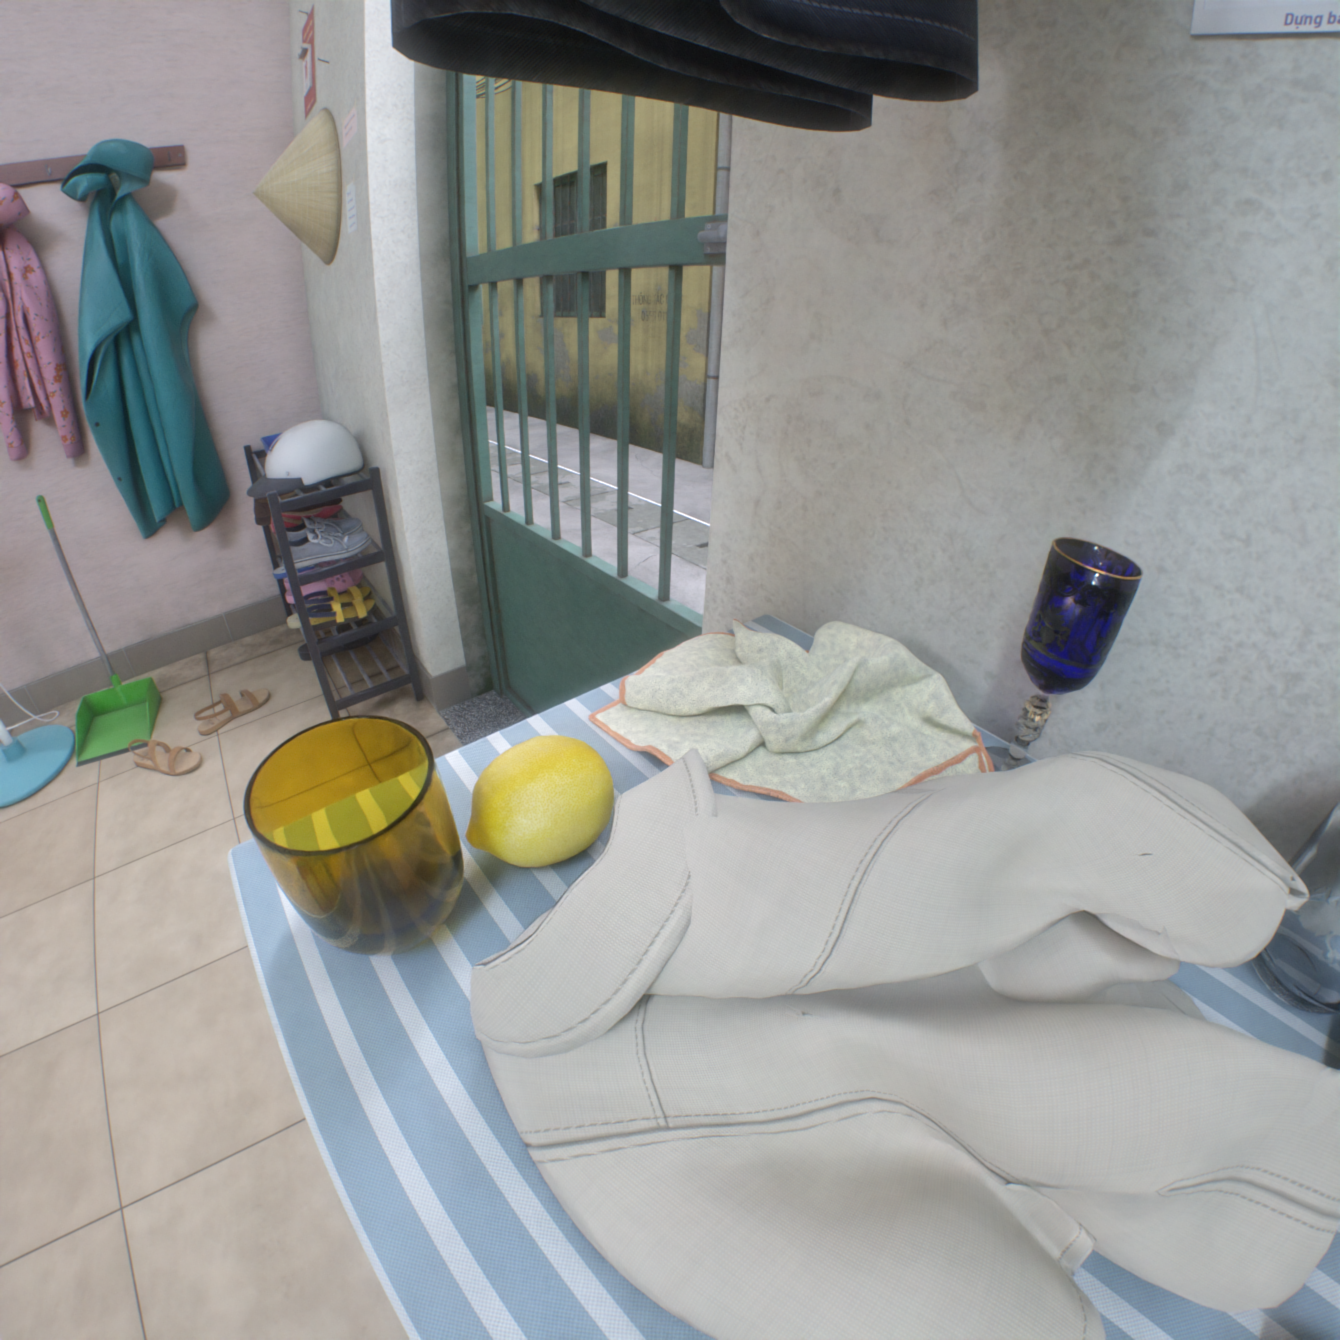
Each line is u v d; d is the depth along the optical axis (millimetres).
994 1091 125
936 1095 140
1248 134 152
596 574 1092
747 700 342
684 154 621
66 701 1564
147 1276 460
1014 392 300
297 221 1141
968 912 167
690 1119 169
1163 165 187
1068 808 182
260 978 209
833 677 344
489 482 1382
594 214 4045
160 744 1375
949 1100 136
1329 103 123
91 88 896
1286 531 207
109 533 1502
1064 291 255
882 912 165
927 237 300
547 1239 140
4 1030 688
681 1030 187
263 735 1524
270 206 1107
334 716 1526
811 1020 171
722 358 464
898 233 313
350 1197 142
